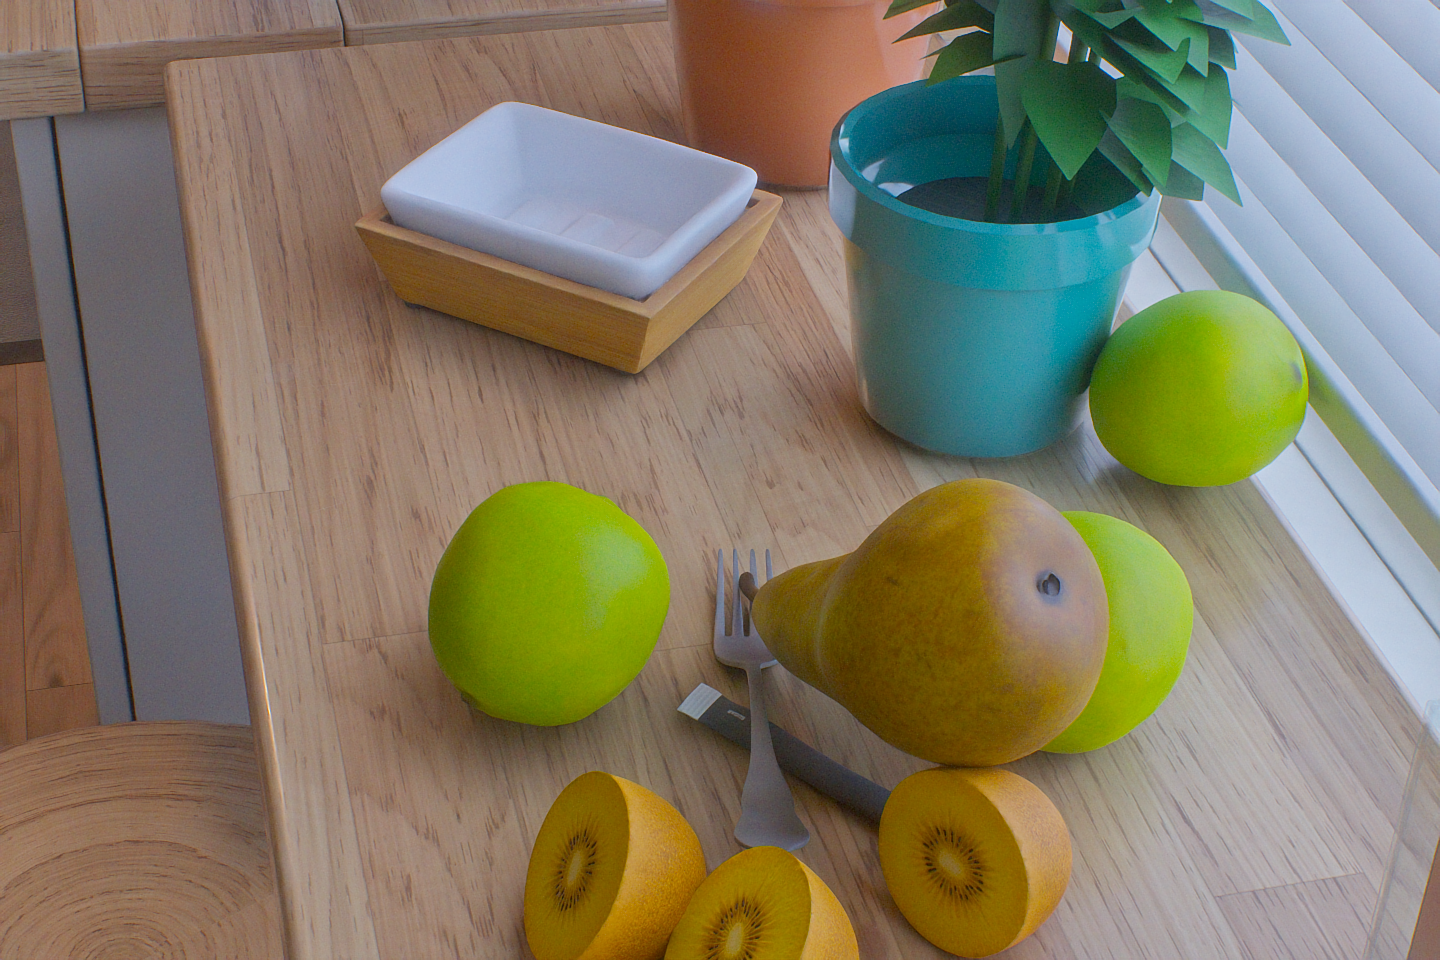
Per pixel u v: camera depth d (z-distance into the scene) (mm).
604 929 631
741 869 639
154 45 1141
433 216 893
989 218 842
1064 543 650
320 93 1067
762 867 634
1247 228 885
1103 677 698
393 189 900
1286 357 812
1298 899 688
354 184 1003
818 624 681
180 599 1331
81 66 1140
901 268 801
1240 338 804
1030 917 645
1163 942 674
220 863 1102
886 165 862
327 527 816
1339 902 688
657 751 731
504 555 706
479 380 889
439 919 674
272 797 713
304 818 704
